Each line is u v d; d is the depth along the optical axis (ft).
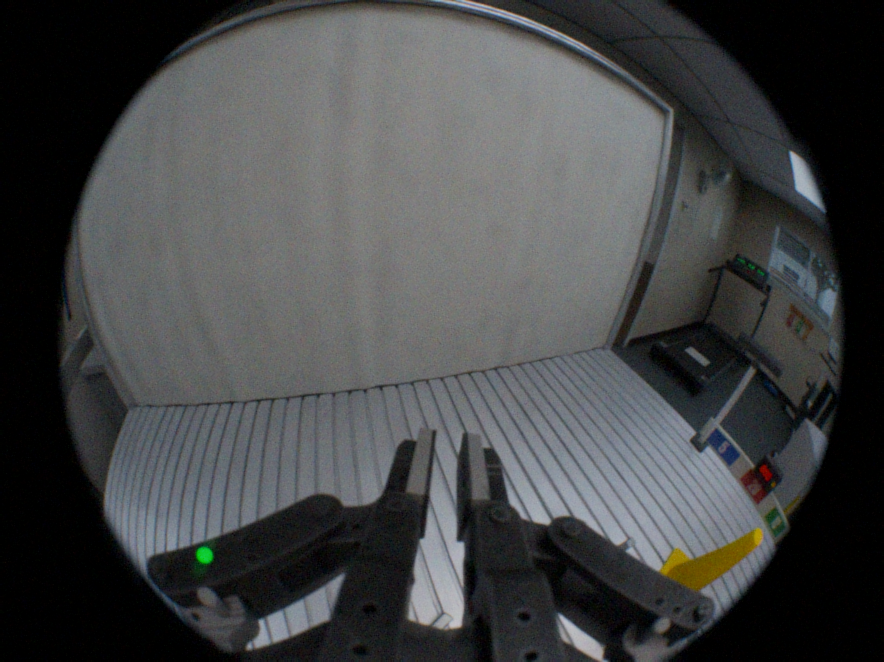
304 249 1.527
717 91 2.020
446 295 2.056
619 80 1.380
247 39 0.597
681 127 4.186
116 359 1.174
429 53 1.080
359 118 1.215
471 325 2.309
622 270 2.572
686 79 2.458
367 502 1.440
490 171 1.641
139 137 0.557
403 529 0.172
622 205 2.102
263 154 1.133
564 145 1.654
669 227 5.786
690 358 6.757
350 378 2.190
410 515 0.187
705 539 1.004
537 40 1.118
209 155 0.976
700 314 9.778
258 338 1.715
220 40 0.475
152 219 0.959
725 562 0.493
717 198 6.024
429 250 1.824
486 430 2.021
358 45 0.929
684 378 6.744
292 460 1.589
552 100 1.431
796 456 1.292
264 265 1.487
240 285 1.478
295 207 1.373
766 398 5.661
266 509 1.238
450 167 1.549
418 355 2.291
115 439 1.707
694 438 1.838
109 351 1.100
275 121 1.052
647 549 1.110
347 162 1.336
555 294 2.417
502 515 0.190
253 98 0.904
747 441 4.257
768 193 4.907
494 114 1.419
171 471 1.159
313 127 1.155
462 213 1.743
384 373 2.284
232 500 1.204
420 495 0.217
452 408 2.192
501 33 1.062
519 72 1.269
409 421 2.037
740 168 5.160
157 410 1.557
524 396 2.366
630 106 1.538
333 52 0.915
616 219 2.165
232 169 1.093
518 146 1.583
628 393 2.474
